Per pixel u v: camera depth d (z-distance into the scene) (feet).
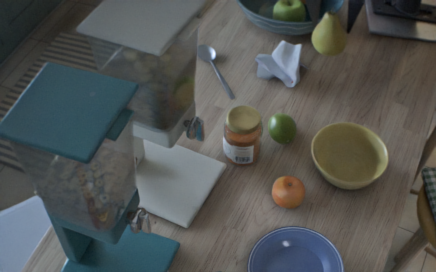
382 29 4.587
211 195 3.789
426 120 4.143
